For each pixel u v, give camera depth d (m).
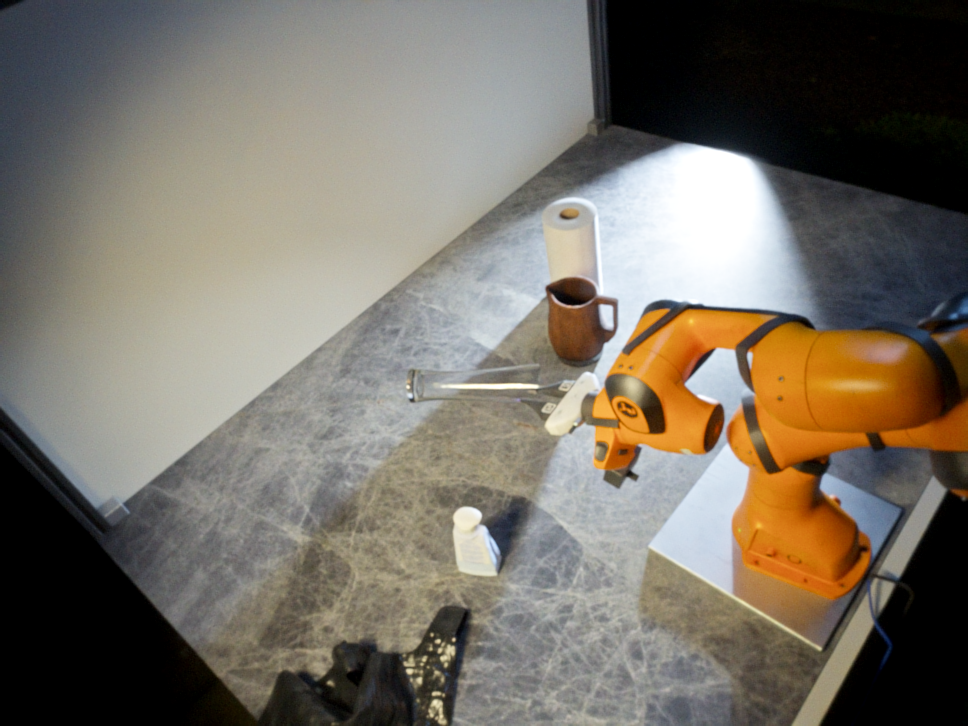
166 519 1.567
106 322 1.433
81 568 2.409
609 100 2.334
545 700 1.191
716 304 1.753
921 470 1.369
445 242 2.076
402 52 1.712
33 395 1.382
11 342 1.317
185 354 1.591
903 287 1.696
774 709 1.130
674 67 4.140
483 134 2.022
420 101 1.809
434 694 1.210
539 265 1.958
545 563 1.358
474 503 1.473
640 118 3.817
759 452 1.012
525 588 1.331
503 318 1.837
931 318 0.768
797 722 1.115
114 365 1.479
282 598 1.394
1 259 1.253
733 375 1.595
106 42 1.245
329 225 1.747
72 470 1.499
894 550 1.275
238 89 1.450
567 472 1.489
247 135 1.502
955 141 3.240
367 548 1.440
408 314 1.904
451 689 1.215
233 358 1.688
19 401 1.367
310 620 1.353
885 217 1.873
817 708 1.124
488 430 1.597
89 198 1.321
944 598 1.917
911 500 1.331
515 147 2.144
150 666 2.133
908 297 1.672
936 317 0.762
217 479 1.621
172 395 1.606
